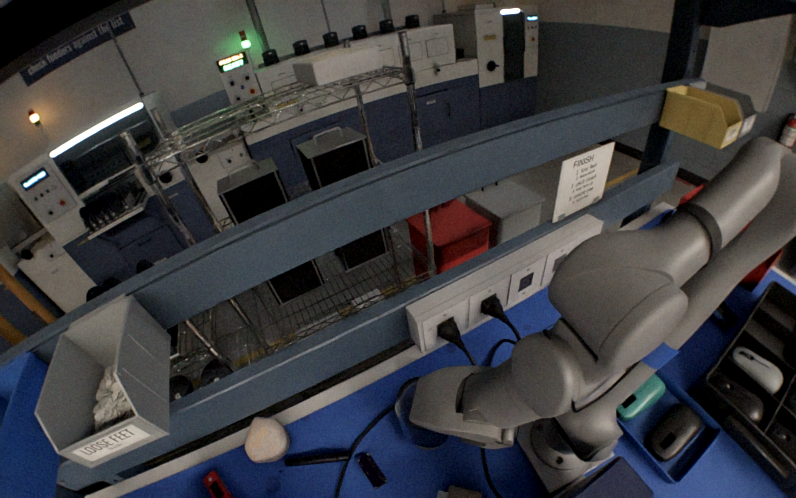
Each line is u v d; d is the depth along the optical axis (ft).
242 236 1.111
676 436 1.257
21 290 5.178
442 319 1.698
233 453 1.867
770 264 1.763
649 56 6.513
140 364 0.869
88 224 6.550
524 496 1.388
